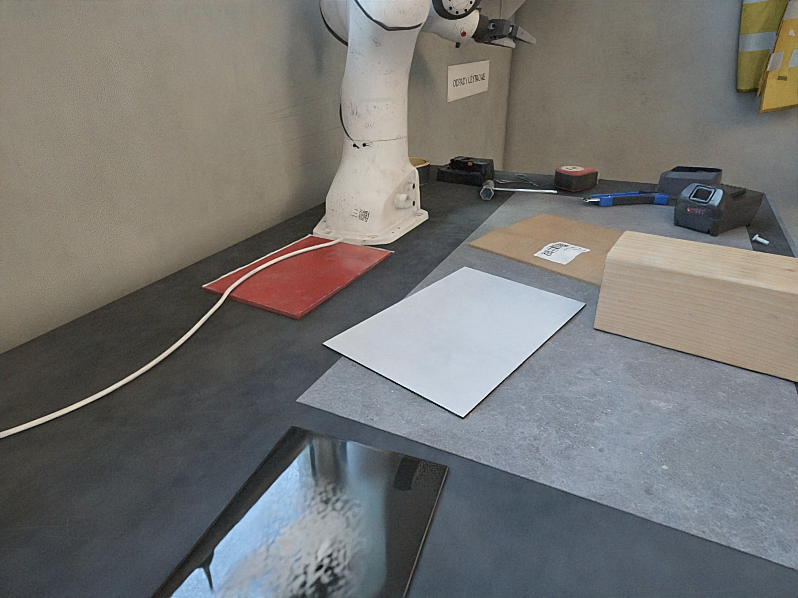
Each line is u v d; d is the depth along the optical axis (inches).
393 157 32.84
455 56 60.75
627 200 37.03
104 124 24.35
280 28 33.65
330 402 17.71
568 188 40.28
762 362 18.44
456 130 65.67
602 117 78.81
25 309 22.76
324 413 17.26
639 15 71.46
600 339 20.99
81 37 22.71
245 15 30.80
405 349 20.39
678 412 16.88
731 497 13.79
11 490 14.61
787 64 64.32
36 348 21.40
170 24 26.46
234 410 17.51
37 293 23.08
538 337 20.98
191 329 22.12
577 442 15.73
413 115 53.70
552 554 12.42
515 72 81.71
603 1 72.64
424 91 54.98
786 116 68.93
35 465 15.45
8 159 21.07
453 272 27.29
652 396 17.65
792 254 28.54
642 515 13.32
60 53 22.08
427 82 55.22
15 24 20.43
